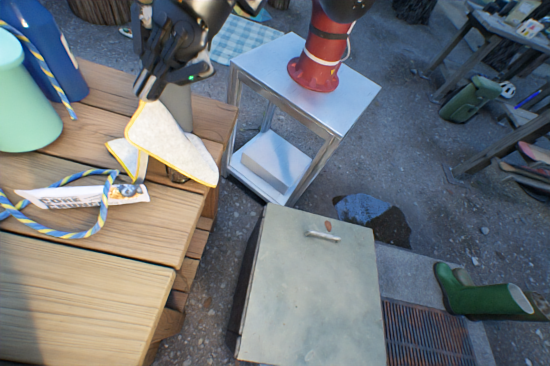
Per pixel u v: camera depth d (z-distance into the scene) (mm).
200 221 1009
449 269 1355
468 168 1828
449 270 1350
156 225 385
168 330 627
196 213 413
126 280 333
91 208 374
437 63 2789
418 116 2363
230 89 864
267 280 695
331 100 789
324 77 788
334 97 804
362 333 680
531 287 1521
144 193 377
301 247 779
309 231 776
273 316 646
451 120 2436
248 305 646
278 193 1251
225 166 1275
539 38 2195
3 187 359
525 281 1538
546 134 1565
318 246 796
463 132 2416
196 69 275
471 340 1210
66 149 418
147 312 319
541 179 1626
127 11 1955
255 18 2651
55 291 307
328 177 1604
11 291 296
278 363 591
